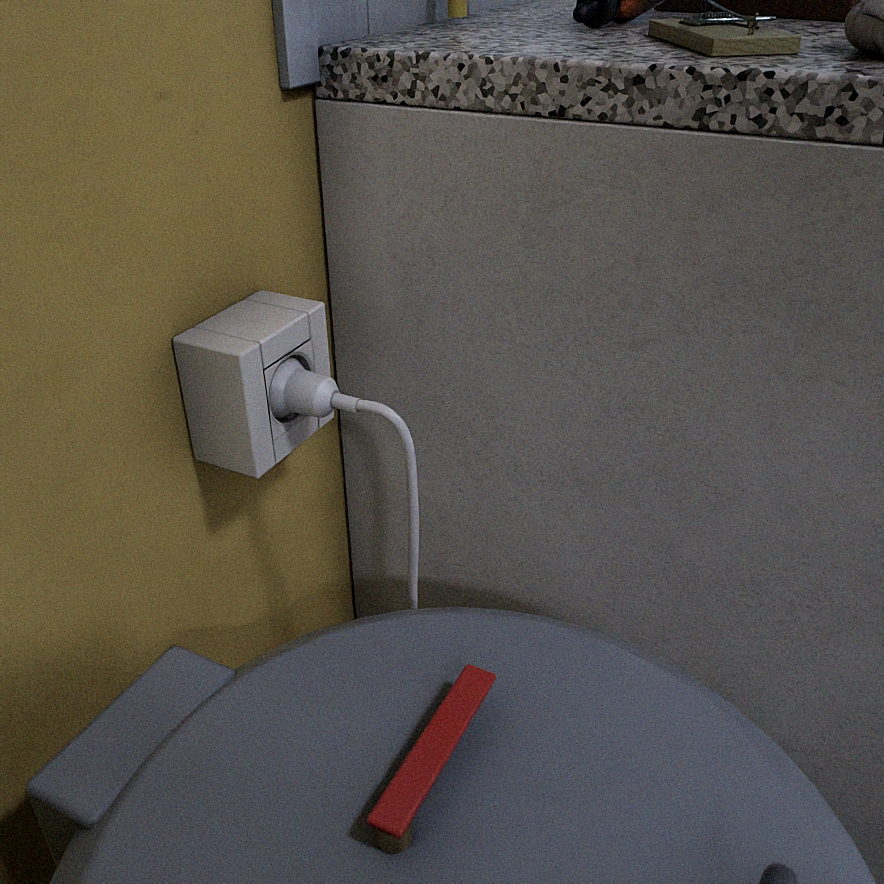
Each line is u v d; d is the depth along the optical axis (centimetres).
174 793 36.9
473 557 64.5
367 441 63.9
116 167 40.4
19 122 35.4
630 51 46.6
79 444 42.4
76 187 38.7
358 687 41.7
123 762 38.8
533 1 75.5
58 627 44.0
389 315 57.4
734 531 52.8
